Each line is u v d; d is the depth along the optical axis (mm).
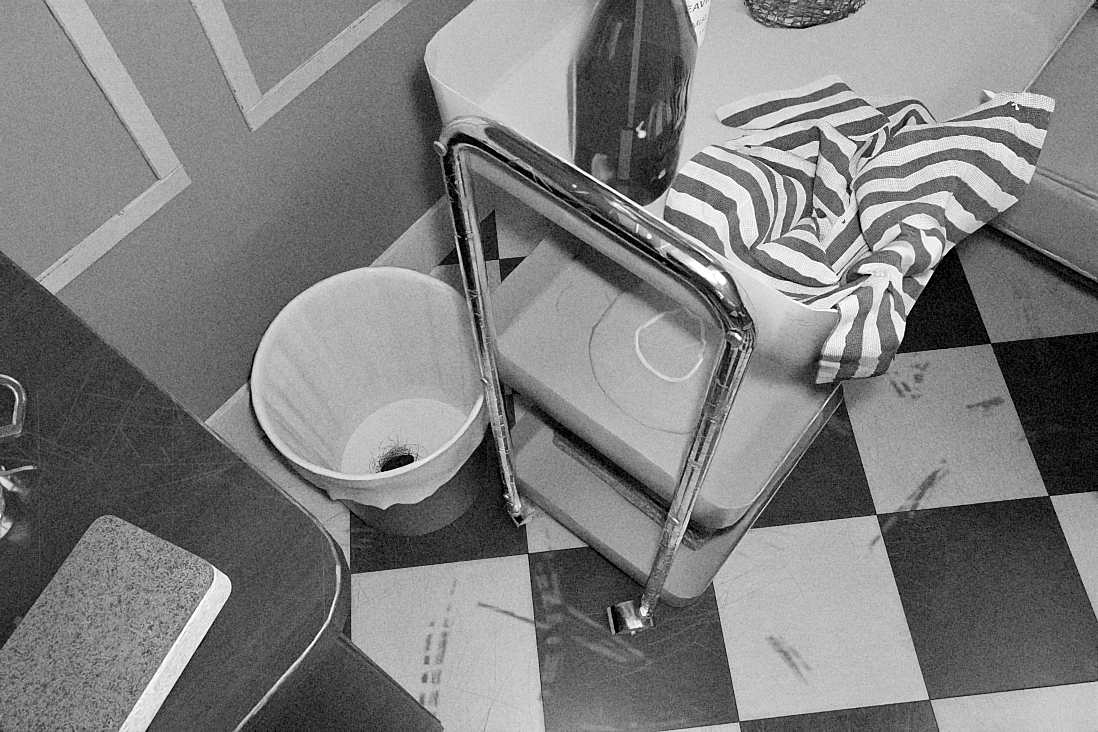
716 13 658
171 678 414
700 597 1178
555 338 900
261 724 430
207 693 419
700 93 624
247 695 418
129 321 968
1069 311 1363
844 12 644
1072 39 1035
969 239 1425
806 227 544
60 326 509
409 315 1119
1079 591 1175
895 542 1207
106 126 807
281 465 1271
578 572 1195
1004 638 1149
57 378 494
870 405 1298
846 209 569
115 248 895
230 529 454
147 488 464
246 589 440
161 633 400
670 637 1156
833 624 1160
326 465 1172
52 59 731
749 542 1210
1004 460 1257
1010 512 1224
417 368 1228
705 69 634
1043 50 636
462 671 1141
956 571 1189
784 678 1131
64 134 778
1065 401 1296
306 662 431
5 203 771
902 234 482
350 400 1228
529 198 572
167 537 453
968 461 1257
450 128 526
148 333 1002
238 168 968
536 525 1225
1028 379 1313
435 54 559
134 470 469
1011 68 629
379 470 1261
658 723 1110
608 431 776
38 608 406
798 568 1193
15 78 716
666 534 810
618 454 809
